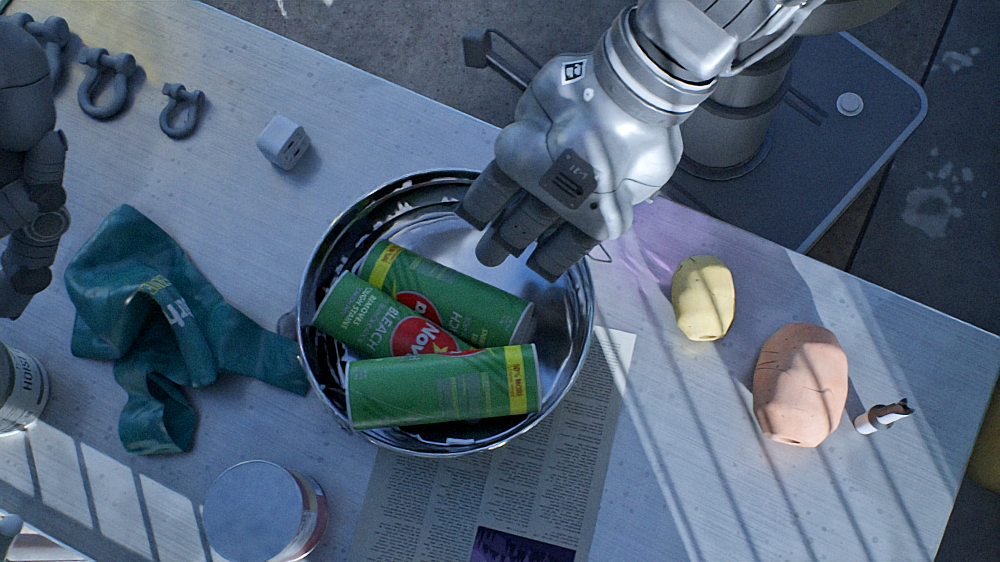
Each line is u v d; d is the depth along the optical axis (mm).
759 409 906
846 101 1694
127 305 937
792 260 1009
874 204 1949
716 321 937
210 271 1040
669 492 947
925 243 1914
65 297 1040
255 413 992
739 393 971
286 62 1111
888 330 982
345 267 1006
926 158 1966
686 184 1675
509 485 956
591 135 637
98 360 1017
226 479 874
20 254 721
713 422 964
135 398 993
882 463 944
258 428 987
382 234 1027
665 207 1034
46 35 1102
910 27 2055
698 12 593
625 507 945
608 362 987
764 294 1000
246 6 2158
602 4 2112
